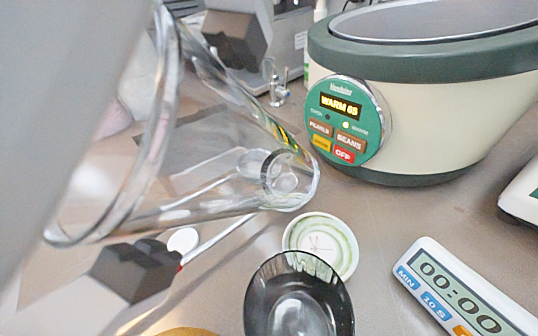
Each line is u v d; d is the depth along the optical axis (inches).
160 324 9.57
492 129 10.21
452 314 7.98
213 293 10.18
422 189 13.40
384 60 8.73
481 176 13.75
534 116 17.48
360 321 8.91
